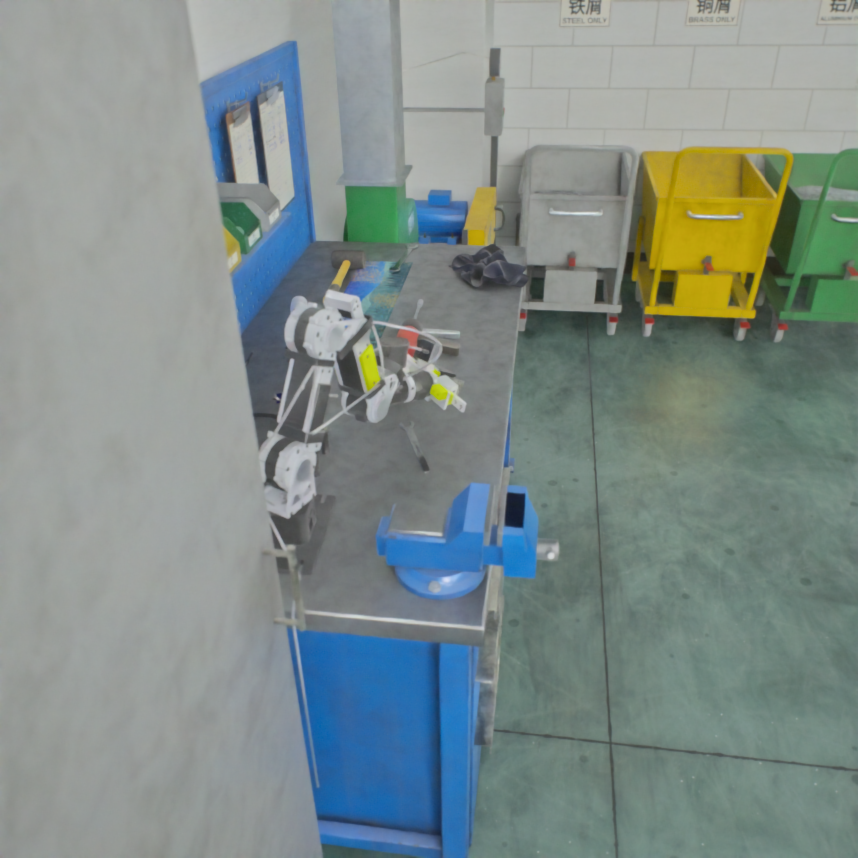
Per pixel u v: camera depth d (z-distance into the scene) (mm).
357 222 2799
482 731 1589
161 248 750
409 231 3021
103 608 685
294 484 1359
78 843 668
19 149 541
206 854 954
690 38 3991
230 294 924
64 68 585
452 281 2431
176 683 841
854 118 4074
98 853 702
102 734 696
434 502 1524
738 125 4170
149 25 703
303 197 2631
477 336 2114
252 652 1075
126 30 666
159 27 721
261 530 1081
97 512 666
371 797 1669
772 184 4001
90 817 685
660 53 4045
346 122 2623
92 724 679
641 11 3959
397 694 1483
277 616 1175
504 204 4565
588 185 4258
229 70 1986
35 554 586
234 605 997
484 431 1728
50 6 565
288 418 1376
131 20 673
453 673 1357
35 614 590
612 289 3997
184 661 858
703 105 4143
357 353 1429
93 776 685
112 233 664
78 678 653
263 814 1165
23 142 545
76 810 662
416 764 1587
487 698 1656
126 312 694
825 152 4178
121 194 674
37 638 594
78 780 662
